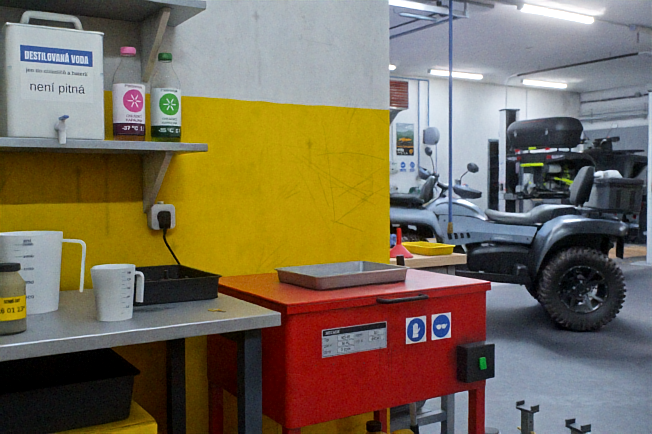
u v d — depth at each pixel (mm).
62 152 1914
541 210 5927
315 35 2354
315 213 2375
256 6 2233
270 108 2271
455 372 1932
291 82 2310
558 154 10228
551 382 4105
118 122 1836
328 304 1696
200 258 2156
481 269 5956
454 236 5969
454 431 3075
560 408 3630
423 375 1870
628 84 13915
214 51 2160
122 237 2024
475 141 13524
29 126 1663
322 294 1771
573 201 6005
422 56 10749
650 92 9848
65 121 1707
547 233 5578
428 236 6008
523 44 9861
